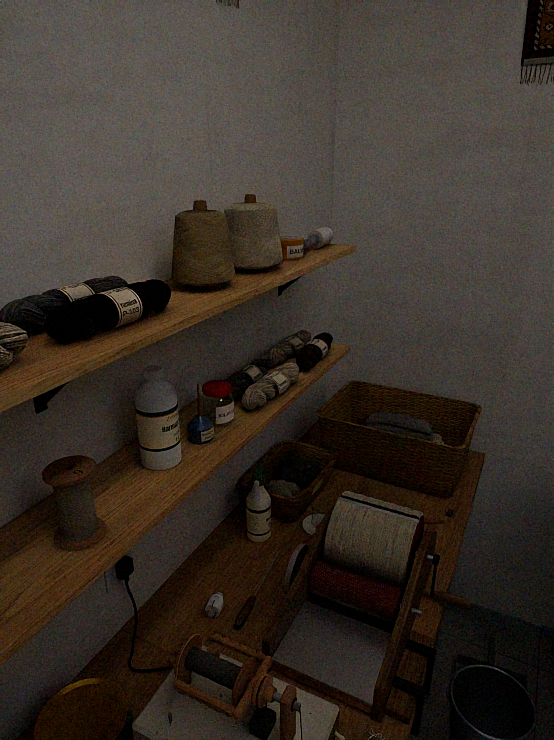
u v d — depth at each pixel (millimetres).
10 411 866
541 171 1621
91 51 891
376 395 2026
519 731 1634
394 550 1202
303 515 1607
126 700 964
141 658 1151
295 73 1536
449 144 1712
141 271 1091
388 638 1154
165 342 1201
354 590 1187
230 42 1233
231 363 1482
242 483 1590
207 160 1229
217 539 1507
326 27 1667
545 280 1713
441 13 1607
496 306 1807
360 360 2106
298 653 1119
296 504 1529
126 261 1047
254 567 1405
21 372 668
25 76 793
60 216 890
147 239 1091
